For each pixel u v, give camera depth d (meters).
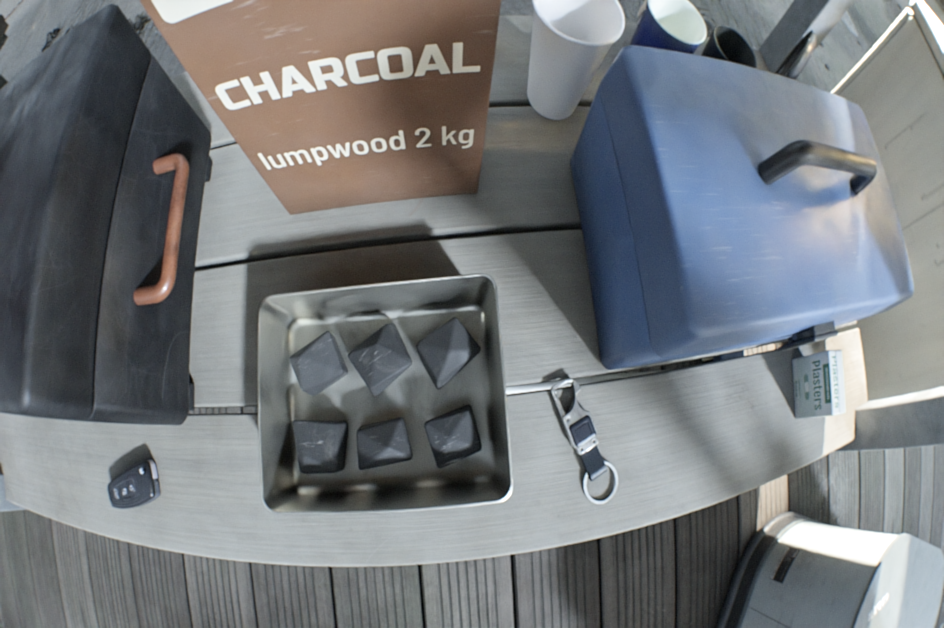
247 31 0.180
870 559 0.277
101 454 0.328
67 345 0.174
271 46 0.194
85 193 0.190
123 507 0.305
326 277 0.368
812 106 0.243
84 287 0.192
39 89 0.179
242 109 0.235
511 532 0.321
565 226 0.387
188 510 0.321
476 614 0.532
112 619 0.502
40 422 0.332
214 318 0.360
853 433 0.327
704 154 0.227
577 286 0.365
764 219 0.218
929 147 0.237
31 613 0.473
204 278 0.368
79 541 0.531
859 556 0.300
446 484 0.325
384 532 0.321
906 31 0.221
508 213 0.379
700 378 0.346
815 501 0.547
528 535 0.320
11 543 0.508
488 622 0.529
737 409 0.339
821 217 0.220
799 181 0.226
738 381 0.345
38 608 0.481
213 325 0.358
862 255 0.215
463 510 0.325
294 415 0.338
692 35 0.377
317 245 0.375
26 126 0.172
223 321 0.359
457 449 0.305
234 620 0.523
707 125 0.232
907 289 0.209
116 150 0.220
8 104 0.181
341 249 0.390
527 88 0.405
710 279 0.209
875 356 0.388
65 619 0.489
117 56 0.207
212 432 0.337
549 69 0.336
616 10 0.302
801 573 0.386
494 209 0.380
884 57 0.283
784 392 0.341
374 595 0.539
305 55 0.205
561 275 0.368
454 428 0.307
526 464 0.333
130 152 0.236
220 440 0.335
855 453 0.560
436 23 0.198
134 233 0.246
